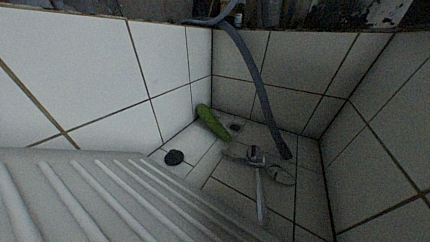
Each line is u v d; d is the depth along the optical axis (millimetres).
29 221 87
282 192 281
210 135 433
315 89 363
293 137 439
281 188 289
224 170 323
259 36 366
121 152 275
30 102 158
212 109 554
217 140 414
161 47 285
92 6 884
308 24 315
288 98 410
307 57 337
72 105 191
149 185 188
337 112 365
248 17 479
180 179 262
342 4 273
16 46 138
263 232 195
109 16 196
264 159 344
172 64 326
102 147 244
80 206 112
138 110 284
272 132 347
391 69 229
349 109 315
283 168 322
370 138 221
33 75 153
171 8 610
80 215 105
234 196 271
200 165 333
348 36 284
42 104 166
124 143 280
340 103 351
